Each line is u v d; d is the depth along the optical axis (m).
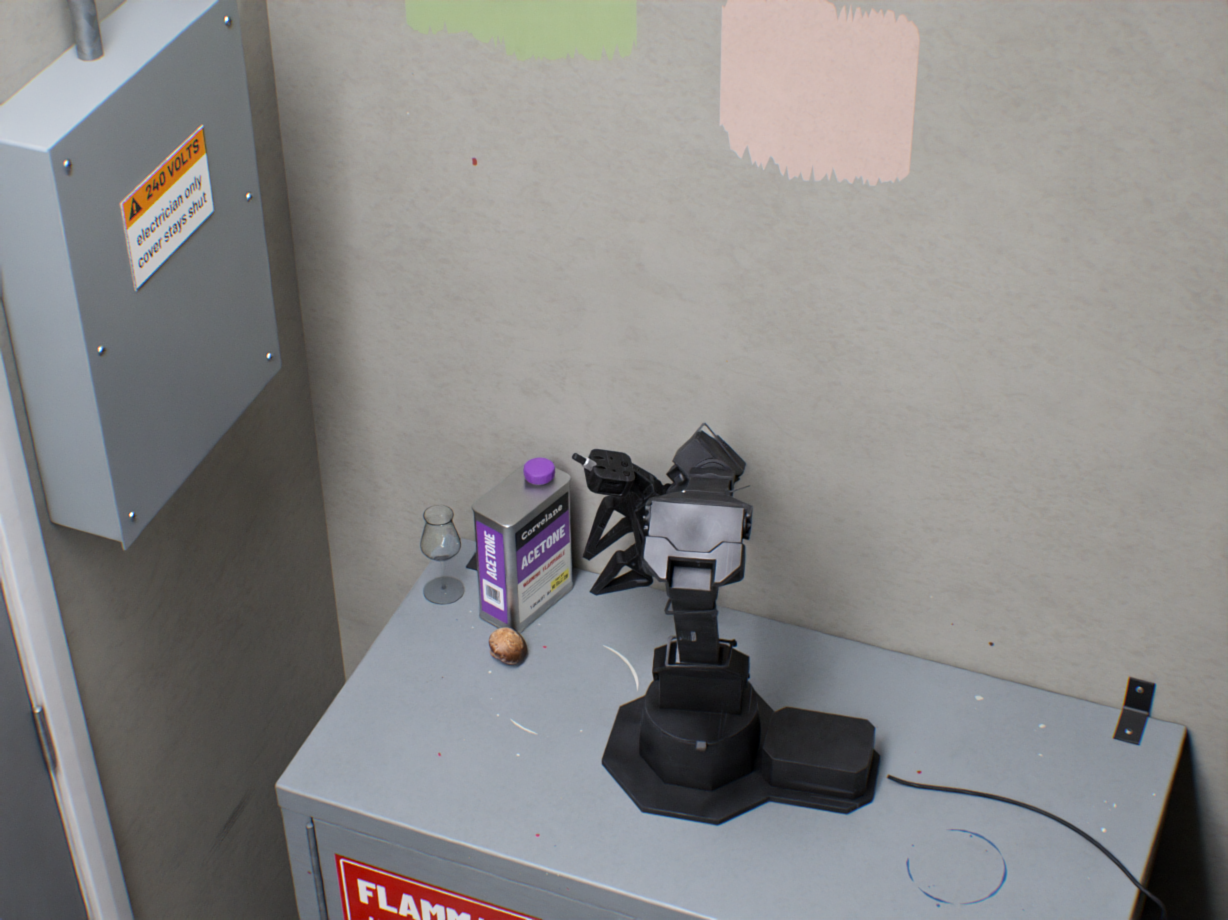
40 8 2.007
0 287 2.053
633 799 2.440
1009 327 2.287
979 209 2.215
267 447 2.669
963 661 2.595
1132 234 2.163
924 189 2.226
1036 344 2.286
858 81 2.179
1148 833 2.391
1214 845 2.617
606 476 2.419
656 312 2.457
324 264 2.605
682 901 2.334
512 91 2.350
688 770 2.428
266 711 2.842
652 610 2.681
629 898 2.346
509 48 2.317
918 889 2.339
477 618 2.675
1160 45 2.028
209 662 2.656
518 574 2.597
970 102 2.145
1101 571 2.433
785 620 2.666
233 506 2.621
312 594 2.892
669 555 2.130
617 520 2.673
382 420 2.725
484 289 2.533
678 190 2.345
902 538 2.517
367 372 2.686
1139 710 2.528
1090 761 2.475
